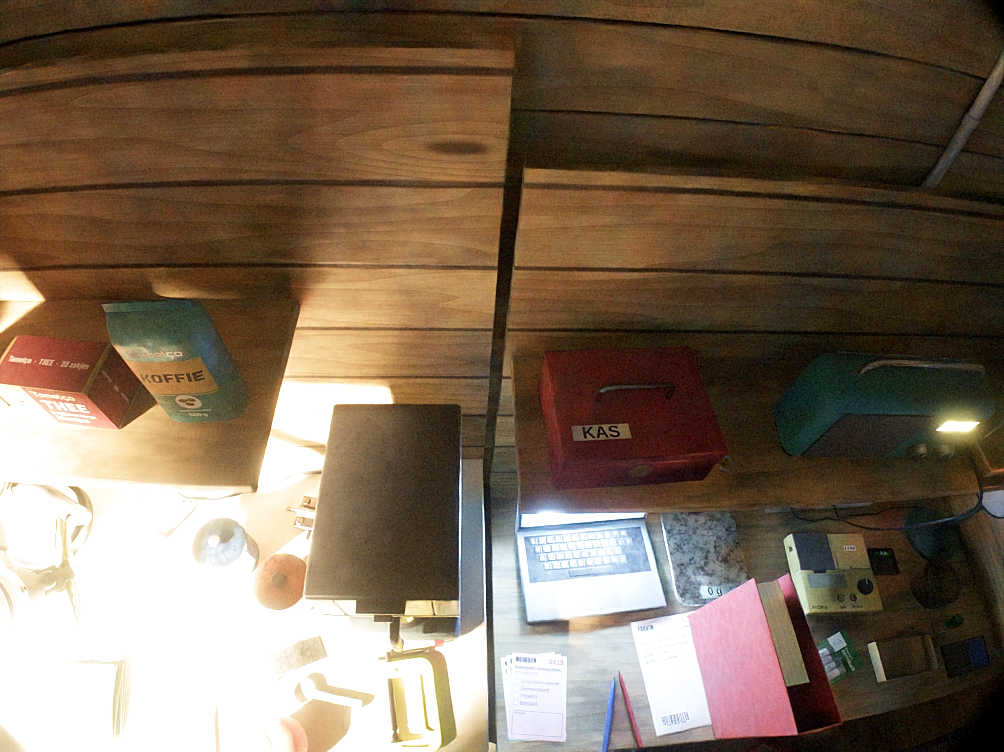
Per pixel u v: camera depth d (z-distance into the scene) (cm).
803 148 58.1
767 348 80.2
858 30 46.9
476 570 95.4
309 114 48.8
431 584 63.2
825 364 62.5
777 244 63.2
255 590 83.0
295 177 54.3
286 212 57.8
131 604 87.8
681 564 109.3
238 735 77.3
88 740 72.2
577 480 65.3
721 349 80.1
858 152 58.2
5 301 67.0
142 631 85.3
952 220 59.7
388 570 63.9
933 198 57.1
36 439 54.8
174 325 46.0
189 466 54.3
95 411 53.2
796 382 67.8
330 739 78.1
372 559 64.6
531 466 69.2
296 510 97.4
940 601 101.6
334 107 48.4
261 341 64.5
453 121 49.9
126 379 57.0
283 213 57.9
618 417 64.4
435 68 45.8
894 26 46.2
